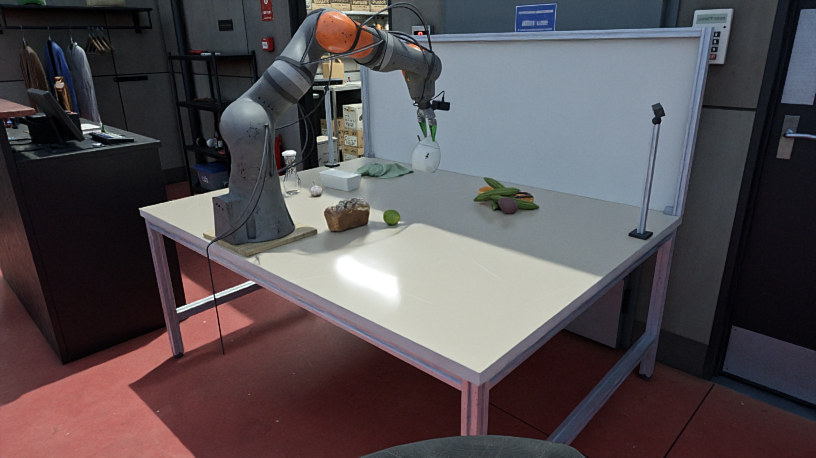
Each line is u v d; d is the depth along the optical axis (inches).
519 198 82.01
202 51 164.78
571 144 85.44
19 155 85.55
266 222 67.73
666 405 79.25
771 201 74.79
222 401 82.23
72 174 86.89
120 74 189.72
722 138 74.44
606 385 70.37
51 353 96.10
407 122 108.99
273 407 80.63
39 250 86.04
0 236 110.78
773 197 74.49
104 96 187.60
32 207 83.92
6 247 108.12
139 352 95.83
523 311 50.54
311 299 55.87
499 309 51.01
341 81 105.80
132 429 76.64
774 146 72.87
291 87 65.31
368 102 115.20
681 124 73.44
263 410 80.02
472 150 99.42
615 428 74.83
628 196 81.25
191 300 114.89
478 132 97.40
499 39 88.09
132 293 98.32
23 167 81.89
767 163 73.96
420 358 46.57
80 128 98.86
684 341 85.66
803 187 71.72
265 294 116.91
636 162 79.06
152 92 198.81
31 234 84.65
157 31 195.27
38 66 153.73
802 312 75.57
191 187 181.36
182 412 79.96
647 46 73.81
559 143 86.84
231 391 84.55
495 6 92.17
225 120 63.96
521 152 92.23
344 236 70.94
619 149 80.30
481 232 71.34
